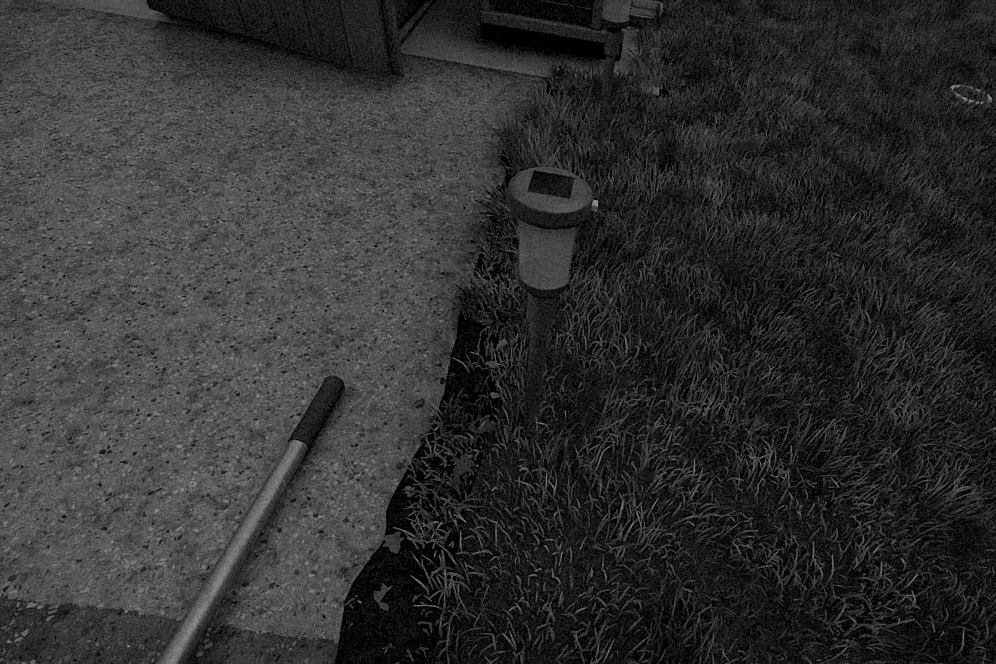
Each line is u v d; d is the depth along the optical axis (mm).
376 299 927
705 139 1425
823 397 897
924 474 823
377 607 624
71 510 655
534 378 720
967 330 1046
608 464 774
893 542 744
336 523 683
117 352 801
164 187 1044
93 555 627
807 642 666
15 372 762
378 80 1405
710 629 637
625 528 730
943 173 1447
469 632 629
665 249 1053
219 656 580
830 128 1456
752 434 820
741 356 953
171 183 1054
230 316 868
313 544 663
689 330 978
